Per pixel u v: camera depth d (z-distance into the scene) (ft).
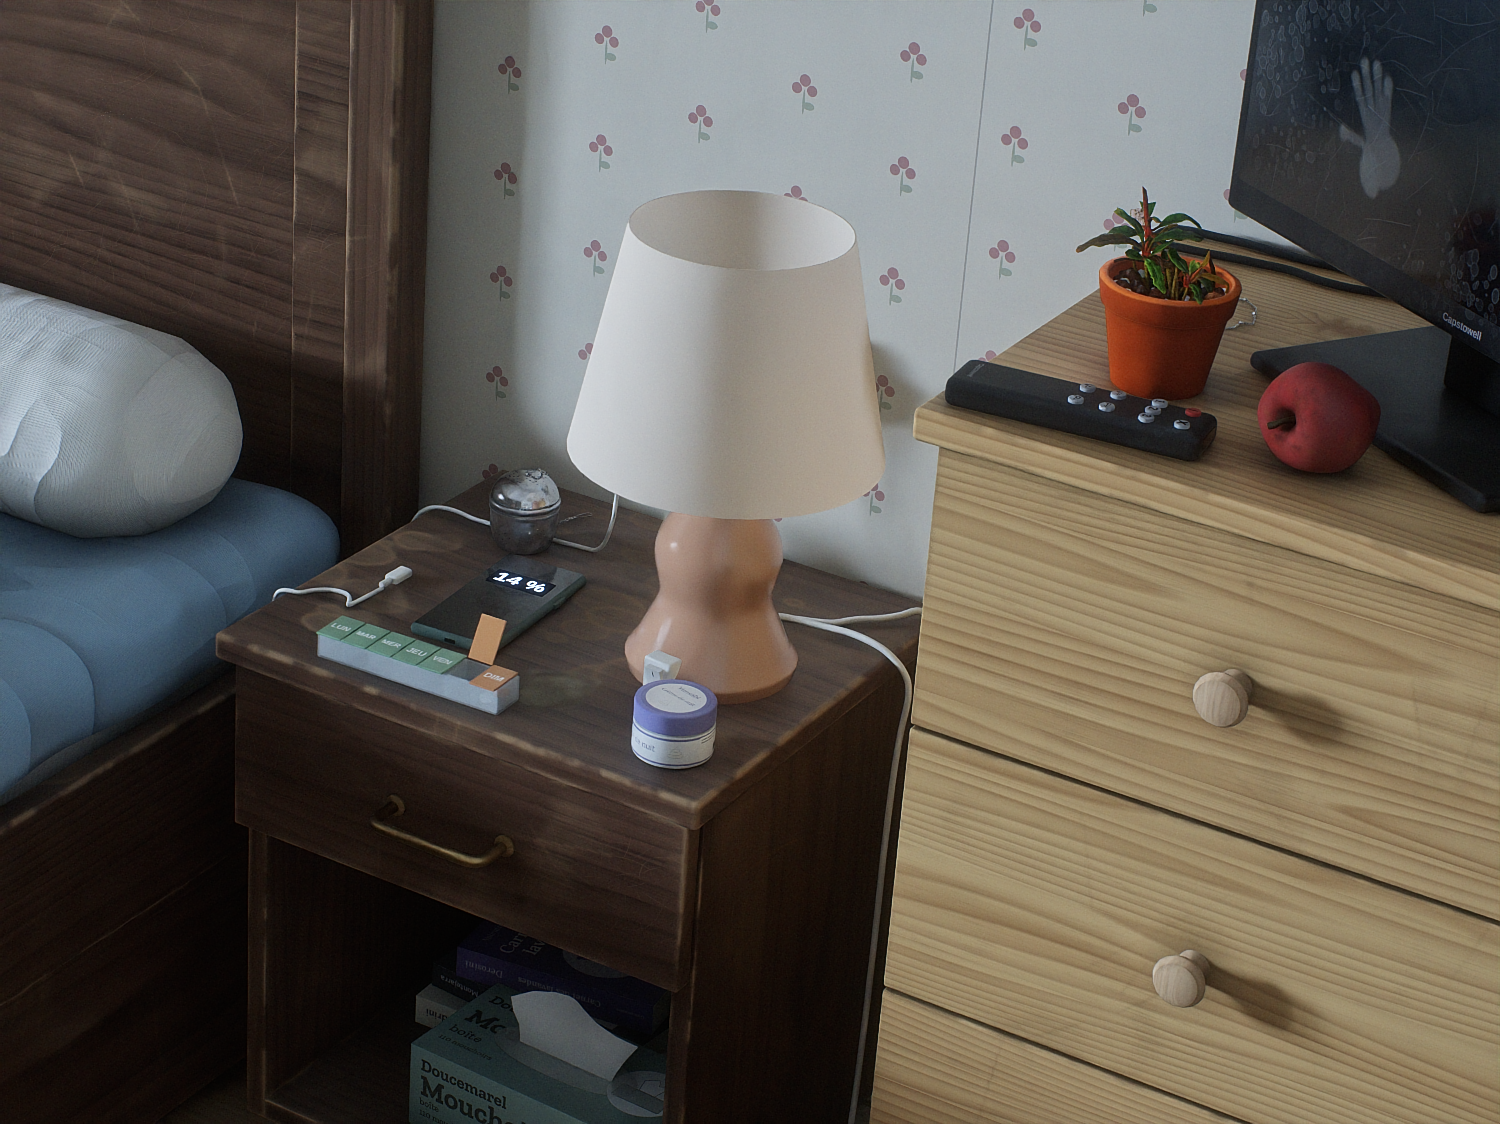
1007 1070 7.414
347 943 9.070
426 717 8.017
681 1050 8.104
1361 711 6.655
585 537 8.904
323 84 8.970
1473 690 6.514
